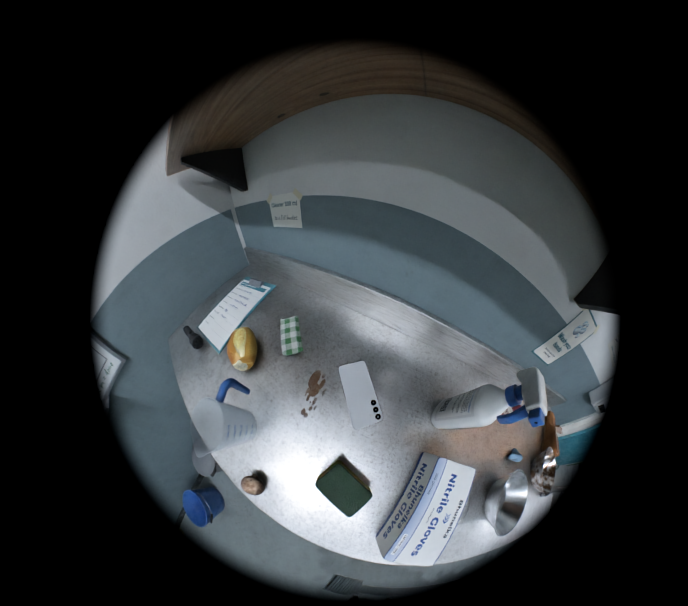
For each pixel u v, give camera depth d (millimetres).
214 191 225
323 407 248
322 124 108
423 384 296
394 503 125
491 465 135
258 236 409
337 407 252
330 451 193
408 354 347
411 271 272
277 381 265
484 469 135
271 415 216
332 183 202
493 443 173
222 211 302
